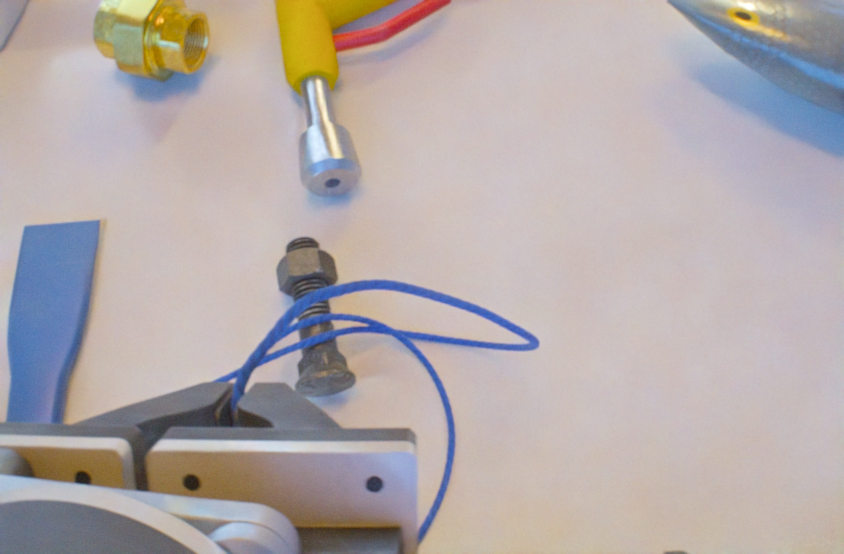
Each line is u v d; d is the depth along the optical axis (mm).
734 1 354
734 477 293
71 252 322
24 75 376
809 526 284
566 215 348
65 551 70
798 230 350
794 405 308
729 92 388
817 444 300
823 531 283
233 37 392
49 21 395
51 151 354
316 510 109
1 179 346
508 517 284
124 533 76
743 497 289
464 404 304
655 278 334
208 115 367
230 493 108
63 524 74
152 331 313
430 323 320
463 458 294
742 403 308
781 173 365
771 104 386
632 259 338
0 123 361
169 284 324
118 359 307
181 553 79
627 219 348
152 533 79
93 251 323
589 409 305
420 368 311
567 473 293
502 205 349
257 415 153
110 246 331
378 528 109
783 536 282
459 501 286
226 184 348
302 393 291
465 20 403
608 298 329
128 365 306
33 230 327
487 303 325
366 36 371
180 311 318
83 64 381
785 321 327
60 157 353
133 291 321
